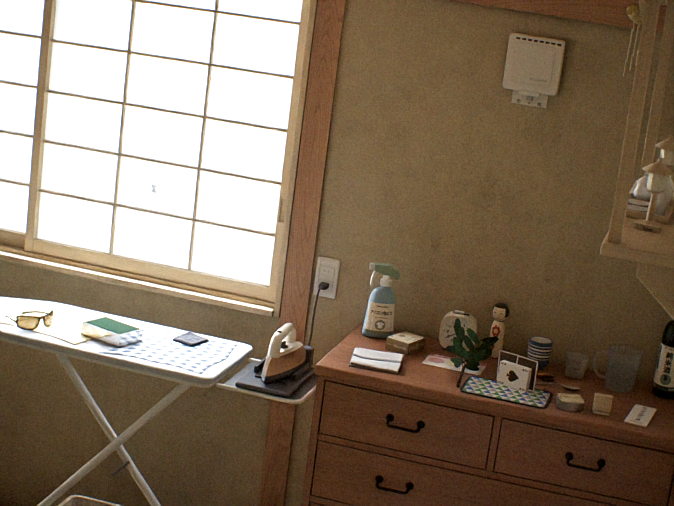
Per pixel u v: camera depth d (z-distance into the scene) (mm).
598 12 3841
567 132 3950
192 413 4460
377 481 3811
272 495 4428
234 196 4318
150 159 4357
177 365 3911
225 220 4342
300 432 4367
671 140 2999
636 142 2498
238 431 4427
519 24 3928
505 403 3686
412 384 3744
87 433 4586
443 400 3721
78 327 4118
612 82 3886
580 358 4069
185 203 4369
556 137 3962
